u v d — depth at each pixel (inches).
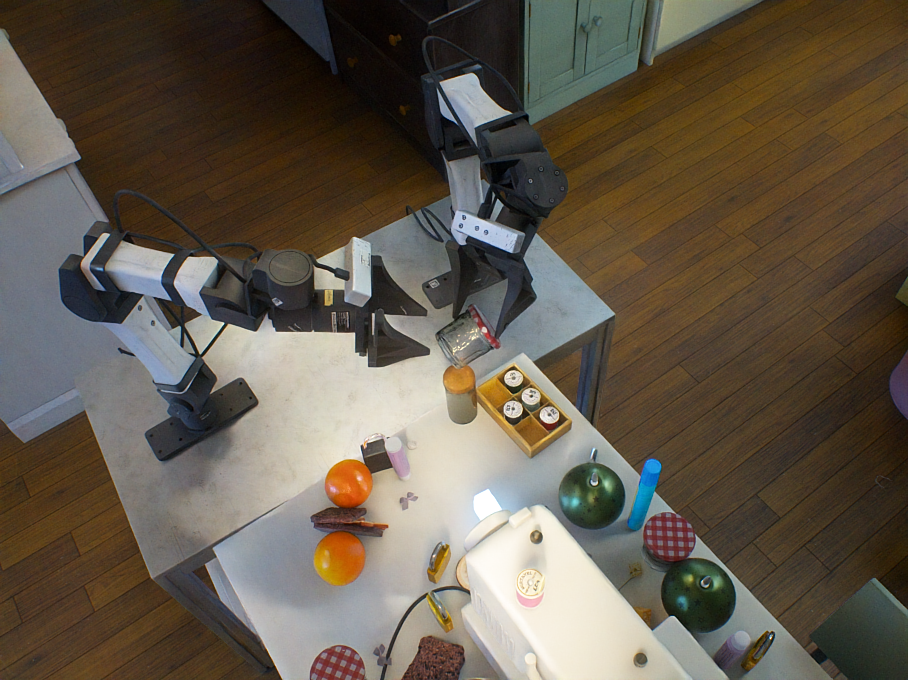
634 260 96.78
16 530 80.44
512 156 39.98
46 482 83.51
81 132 118.27
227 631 60.71
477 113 43.00
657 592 44.07
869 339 87.89
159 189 109.67
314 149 112.66
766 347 88.10
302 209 105.57
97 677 71.37
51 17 137.96
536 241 63.51
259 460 53.27
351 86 119.59
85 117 120.38
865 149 105.90
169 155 113.85
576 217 101.65
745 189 102.81
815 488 77.92
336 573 43.42
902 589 71.66
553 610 32.69
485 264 41.33
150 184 110.40
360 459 50.13
